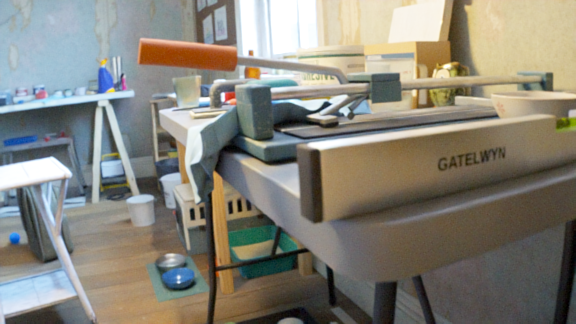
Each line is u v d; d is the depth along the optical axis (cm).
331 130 56.0
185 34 386.5
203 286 185.5
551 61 77.9
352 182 31.7
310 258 190.6
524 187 36.1
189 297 176.8
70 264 146.6
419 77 96.0
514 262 93.5
